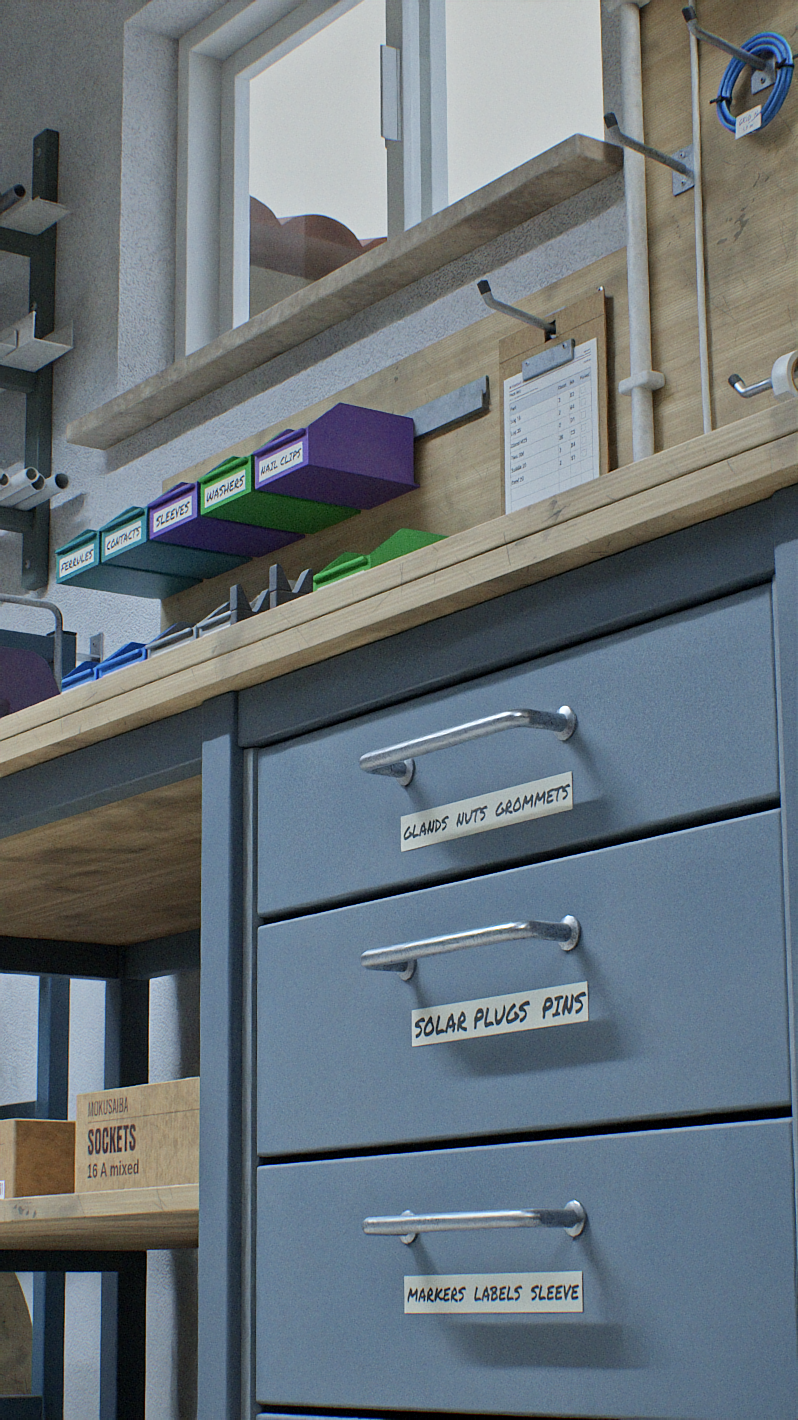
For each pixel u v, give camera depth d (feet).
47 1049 10.308
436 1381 5.041
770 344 7.731
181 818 7.462
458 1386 4.983
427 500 9.105
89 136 11.768
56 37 12.185
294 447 8.952
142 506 10.928
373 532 9.361
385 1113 5.290
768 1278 4.331
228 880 5.825
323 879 5.581
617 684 4.850
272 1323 5.535
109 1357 9.720
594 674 4.909
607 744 4.852
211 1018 5.812
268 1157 5.697
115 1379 9.667
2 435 12.130
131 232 11.437
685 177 8.136
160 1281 10.057
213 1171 5.728
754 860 4.487
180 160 11.620
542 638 5.016
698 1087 4.532
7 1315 10.363
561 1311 4.757
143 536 9.764
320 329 9.883
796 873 4.341
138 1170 6.514
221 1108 5.732
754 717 4.531
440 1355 5.041
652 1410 4.524
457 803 5.214
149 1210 5.959
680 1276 4.509
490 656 5.147
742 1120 4.894
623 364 8.296
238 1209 5.675
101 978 9.985
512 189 8.674
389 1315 5.194
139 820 7.487
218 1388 5.605
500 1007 5.019
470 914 5.137
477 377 8.947
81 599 11.279
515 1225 4.707
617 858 4.789
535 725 4.908
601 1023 4.768
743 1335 4.363
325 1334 5.369
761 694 4.523
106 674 9.867
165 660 6.043
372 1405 5.204
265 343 10.022
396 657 5.416
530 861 5.172
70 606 11.355
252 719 5.854
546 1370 4.774
